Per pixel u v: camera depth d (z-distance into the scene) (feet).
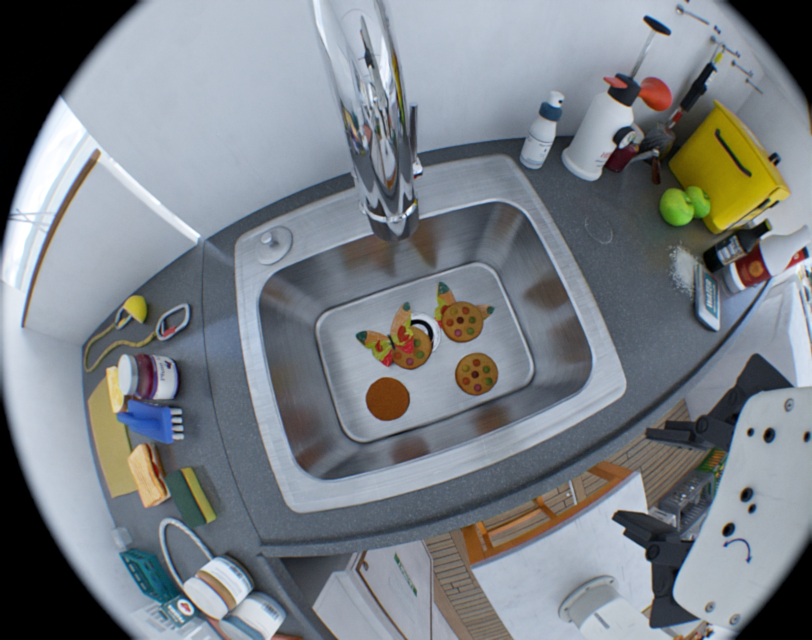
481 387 1.580
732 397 0.229
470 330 1.652
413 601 1.711
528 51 0.754
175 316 1.081
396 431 1.561
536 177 1.287
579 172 1.269
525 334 1.677
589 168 1.222
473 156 1.314
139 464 0.736
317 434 1.232
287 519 0.866
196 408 0.968
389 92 0.185
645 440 3.684
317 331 1.702
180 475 0.779
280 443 0.947
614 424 0.980
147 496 0.688
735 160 0.704
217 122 0.637
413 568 2.291
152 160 0.559
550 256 1.167
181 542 0.734
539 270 1.296
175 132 0.538
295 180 1.167
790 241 0.486
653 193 1.322
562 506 3.460
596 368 1.035
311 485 0.909
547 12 0.517
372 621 1.047
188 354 1.032
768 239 0.683
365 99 0.183
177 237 1.036
